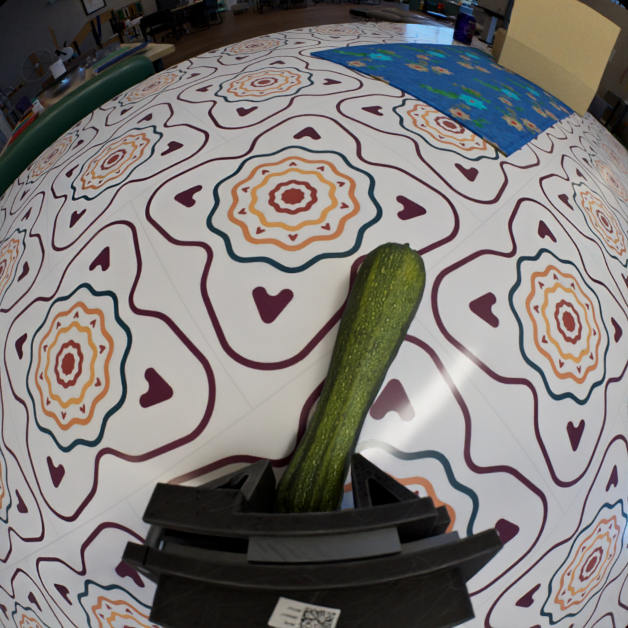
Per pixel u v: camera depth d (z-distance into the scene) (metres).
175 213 0.209
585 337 0.164
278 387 0.160
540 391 0.152
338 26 0.451
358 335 0.137
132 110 0.302
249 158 0.230
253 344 0.169
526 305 0.175
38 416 0.148
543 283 0.181
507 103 0.296
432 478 0.138
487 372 0.159
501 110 0.281
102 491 0.133
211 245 0.196
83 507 0.126
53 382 0.159
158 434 0.150
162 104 0.295
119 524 0.125
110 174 0.240
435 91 0.284
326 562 0.056
